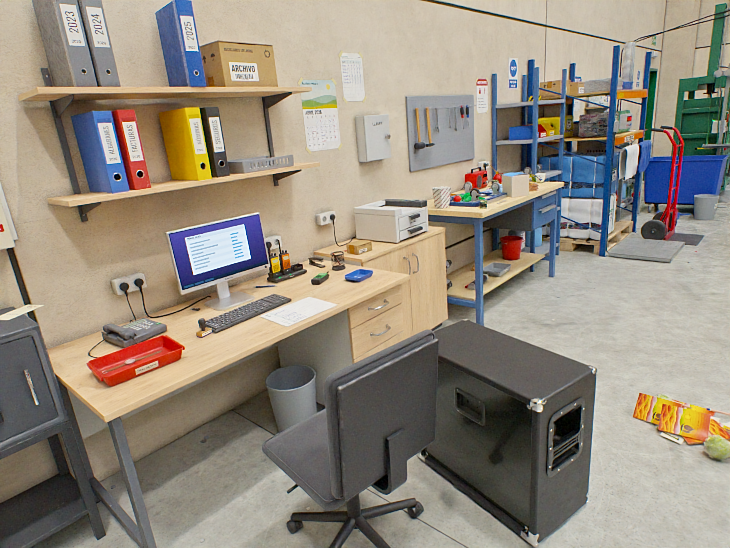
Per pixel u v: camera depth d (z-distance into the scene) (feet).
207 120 7.068
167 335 6.752
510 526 5.948
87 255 6.919
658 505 6.169
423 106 12.266
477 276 11.347
